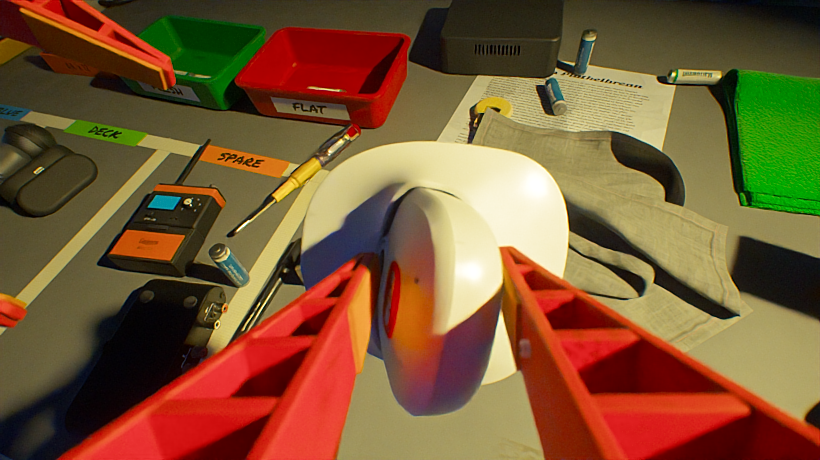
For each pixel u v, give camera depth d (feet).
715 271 1.029
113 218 1.407
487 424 0.913
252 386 0.208
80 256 1.323
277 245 1.264
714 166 1.269
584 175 1.240
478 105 1.510
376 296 0.321
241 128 1.625
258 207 1.368
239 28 1.788
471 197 0.353
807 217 1.133
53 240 1.376
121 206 1.437
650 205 1.153
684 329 0.986
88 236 1.368
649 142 1.354
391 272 0.321
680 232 1.109
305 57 1.791
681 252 1.049
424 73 1.715
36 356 1.129
